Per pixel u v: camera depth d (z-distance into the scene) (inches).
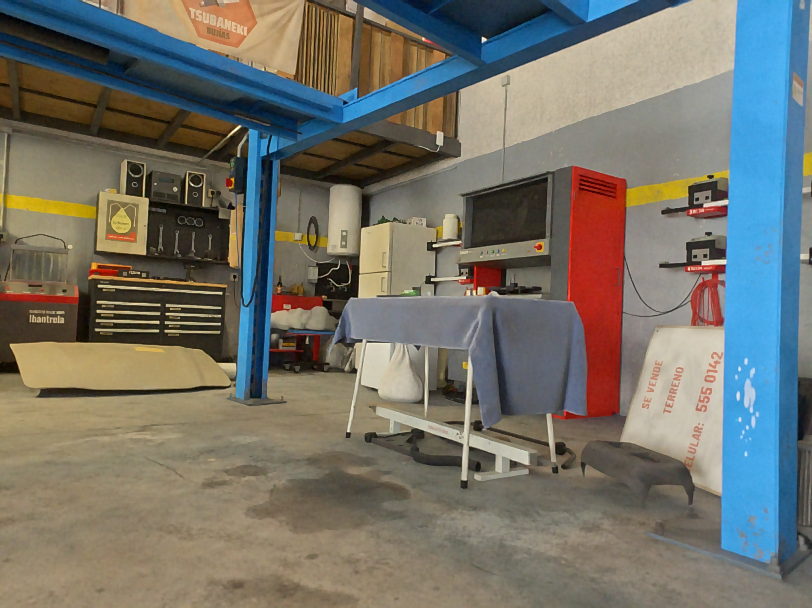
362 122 122.27
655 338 107.28
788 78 59.67
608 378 152.10
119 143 226.92
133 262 229.45
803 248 121.32
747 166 61.91
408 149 230.31
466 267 203.65
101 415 123.48
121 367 161.78
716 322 132.53
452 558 56.57
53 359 159.21
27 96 193.57
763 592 53.18
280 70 178.72
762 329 59.97
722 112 137.14
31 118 209.43
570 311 87.68
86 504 68.08
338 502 71.85
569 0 75.94
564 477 88.68
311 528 62.82
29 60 100.45
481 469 91.00
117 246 216.71
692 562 58.89
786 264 60.08
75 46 96.69
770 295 59.60
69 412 125.69
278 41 179.13
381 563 54.70
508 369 79.87
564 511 72.50
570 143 175.50
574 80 175.70
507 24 89.92
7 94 192.89
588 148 169.60
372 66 201.36
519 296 154.02
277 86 110.56
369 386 183.25
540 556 58.14
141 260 231.08
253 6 174.19
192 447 97.65
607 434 126.36
